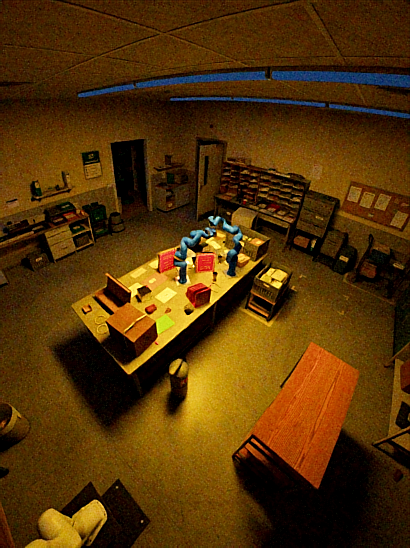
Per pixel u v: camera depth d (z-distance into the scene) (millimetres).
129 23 704
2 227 3678
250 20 651
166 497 1621
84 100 3874
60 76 1636
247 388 2501
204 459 1883
